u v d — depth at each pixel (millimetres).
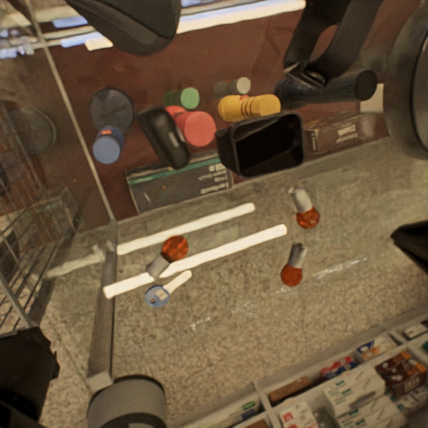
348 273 1696
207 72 683
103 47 607
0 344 232
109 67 622
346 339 1892
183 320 1458
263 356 1714
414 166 1577
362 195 1535
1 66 927
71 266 1202
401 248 181
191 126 299
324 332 1805
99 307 401
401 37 258
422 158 298
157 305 279
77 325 1297
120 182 707
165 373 1537
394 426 1496
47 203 629
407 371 1624
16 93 960
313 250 1559
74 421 1465
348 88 347
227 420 1610
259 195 1353
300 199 271
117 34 184
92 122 647
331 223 1535
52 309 1238
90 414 1370
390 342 1777
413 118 257
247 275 1484
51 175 1070
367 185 1523
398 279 1848
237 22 667
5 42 673
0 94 949
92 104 585
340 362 1762
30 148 968
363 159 1461
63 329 1283
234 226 1368
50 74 596
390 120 280
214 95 703
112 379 307
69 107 624
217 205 1307
